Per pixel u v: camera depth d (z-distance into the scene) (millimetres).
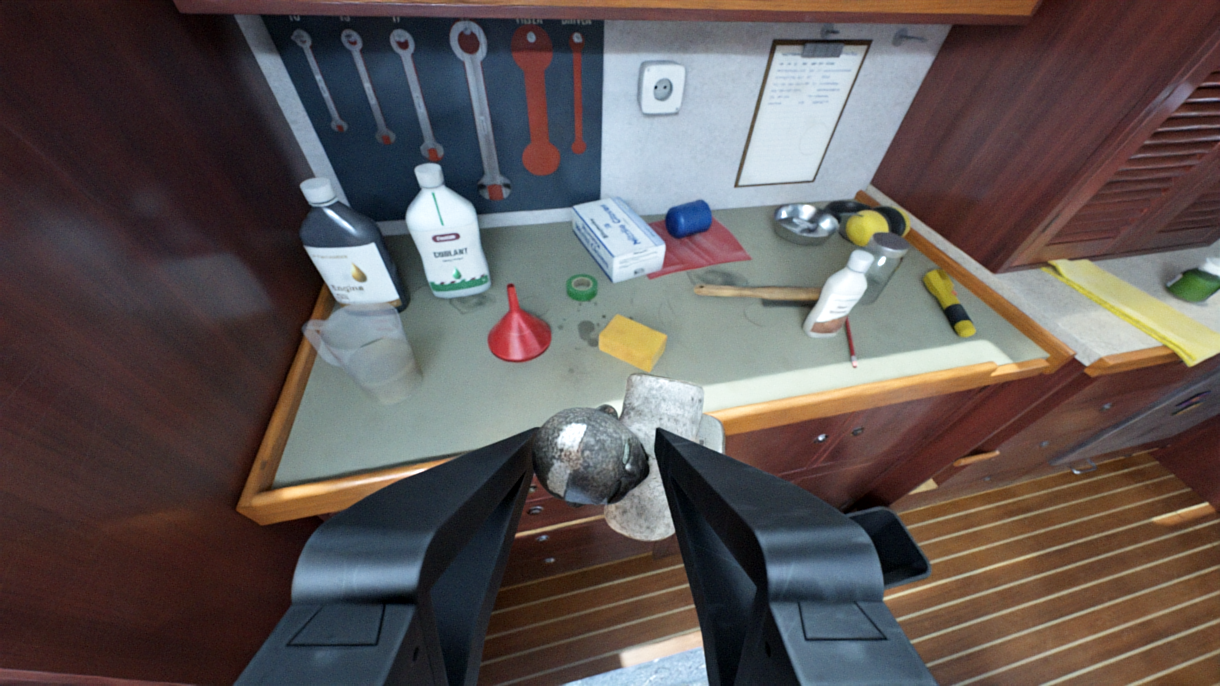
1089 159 683
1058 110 713
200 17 542
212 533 449
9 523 286
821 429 811
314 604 63
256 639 490
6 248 305
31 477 301
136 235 409
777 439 797
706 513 93
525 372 666
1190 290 801
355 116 728
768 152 973
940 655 1142
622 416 162
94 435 347
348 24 639
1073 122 696
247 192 587
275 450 540
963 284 885
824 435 834
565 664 1089
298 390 609
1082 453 1205
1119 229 841
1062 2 689
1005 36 772
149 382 401
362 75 684
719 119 896
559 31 706
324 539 65
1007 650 1157
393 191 835
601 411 126
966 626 1192
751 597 96
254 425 536
